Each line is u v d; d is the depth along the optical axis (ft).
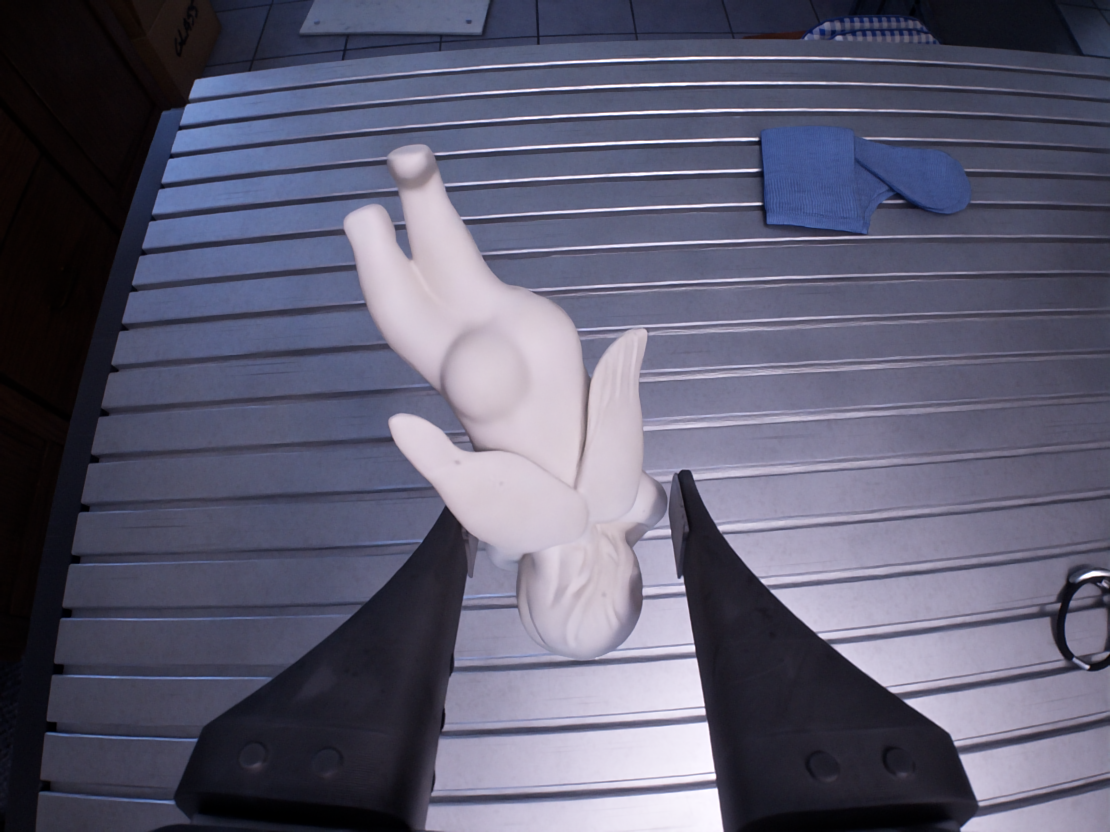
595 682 1.431
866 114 2.147
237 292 1.863
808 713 0.311
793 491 1.598
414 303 0.419
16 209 3.613
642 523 0.491
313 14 6.426
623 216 1.993
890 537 1.546
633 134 2.081
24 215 3.648
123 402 1.727
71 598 1.511
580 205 1.963
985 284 1.837
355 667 0.339
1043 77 2.227
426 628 0.367
